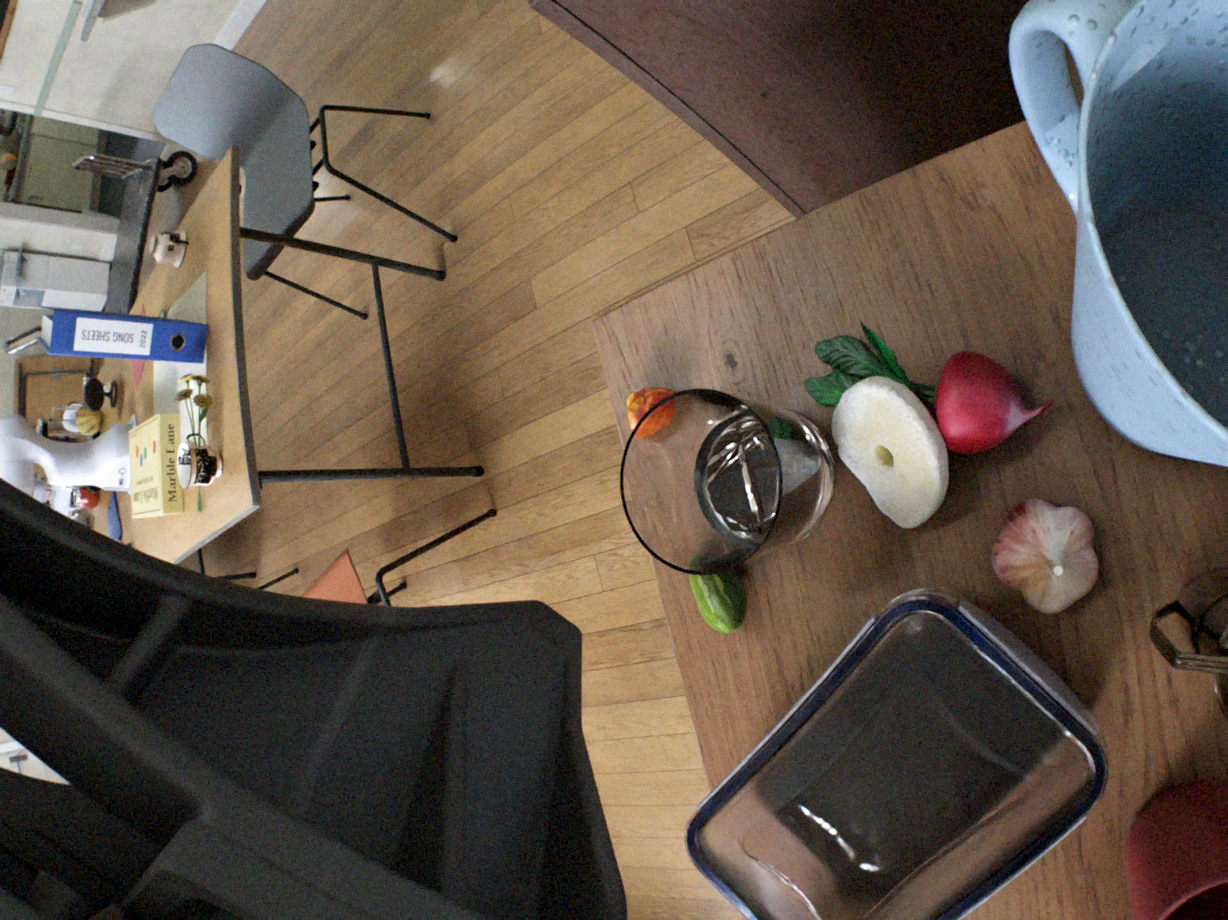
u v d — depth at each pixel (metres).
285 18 2.517
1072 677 0.289
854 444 0.339
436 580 1.823
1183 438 0.145
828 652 0.368
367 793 0.074
